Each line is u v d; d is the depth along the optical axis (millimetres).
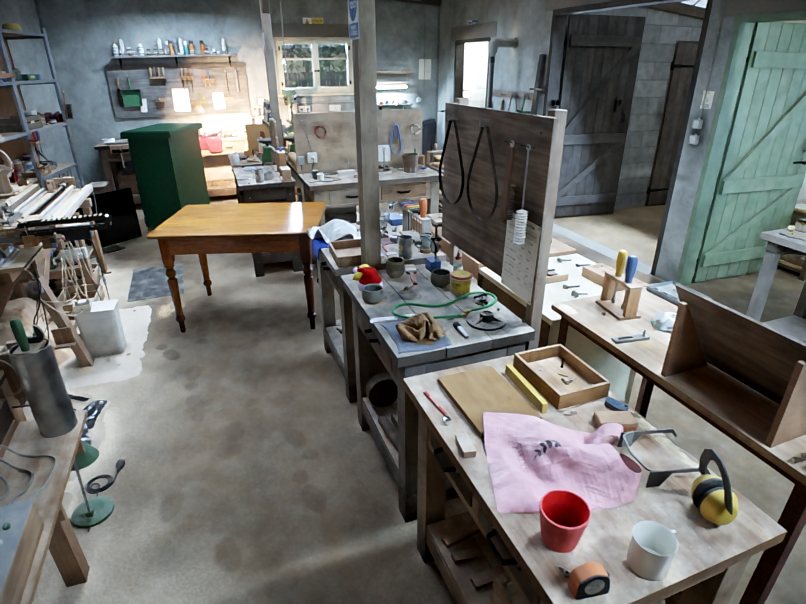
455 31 7291
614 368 2317
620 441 1364
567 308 1926
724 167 3966
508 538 1117
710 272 4411
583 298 2012
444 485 1798
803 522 1203
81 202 4024
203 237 3288
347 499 2242
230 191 7146
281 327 3724
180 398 2932
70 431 1512
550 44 5399
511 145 1730
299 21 7072
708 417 1360
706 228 4199
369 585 1864
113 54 6473
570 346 2156
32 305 3833
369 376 2535
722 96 3680
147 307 4048
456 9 7171
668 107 6271
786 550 1240
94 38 6331
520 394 1600
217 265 4894
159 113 6910
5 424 1462
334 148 4588
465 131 2089
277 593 1835
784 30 3610
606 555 1067
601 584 964
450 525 1845
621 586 1001
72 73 6399
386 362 2008
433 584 1866
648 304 1958
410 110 4687
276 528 2100
